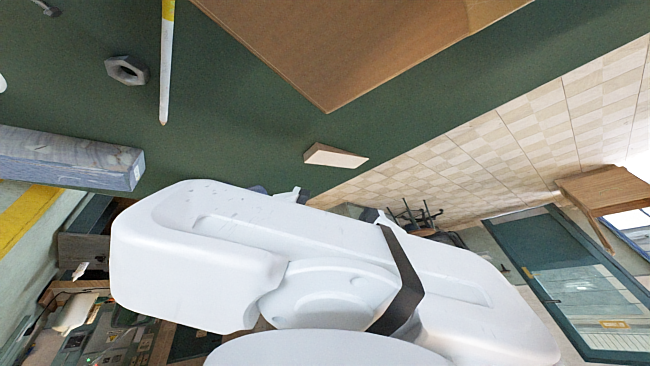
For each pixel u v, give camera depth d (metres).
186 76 0.241
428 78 0.270
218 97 0.269
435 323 0.079
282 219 0.115
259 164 0.407
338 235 0.116
